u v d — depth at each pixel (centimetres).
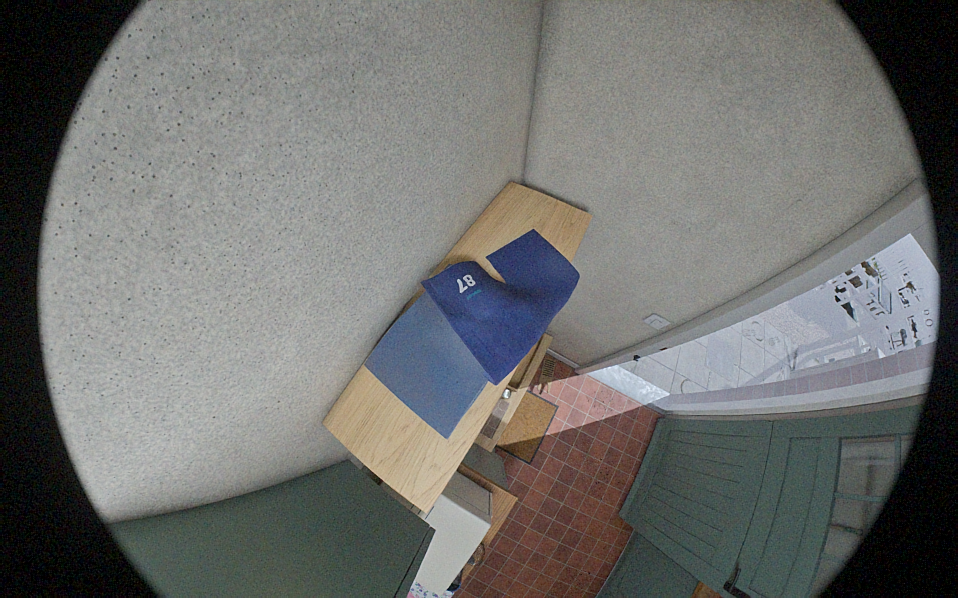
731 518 64.2
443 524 58.9
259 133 11.8
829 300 217.5
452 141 32.3
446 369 35.3
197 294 12.1
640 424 171.5
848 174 17.4
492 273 47.5
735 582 38.2
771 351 190.7
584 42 32.0
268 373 21.3
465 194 44.2
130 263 7.0
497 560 126.5
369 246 28.7
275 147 13.4
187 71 5.8
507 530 138.1
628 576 97.3
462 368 35.3
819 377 60.6
